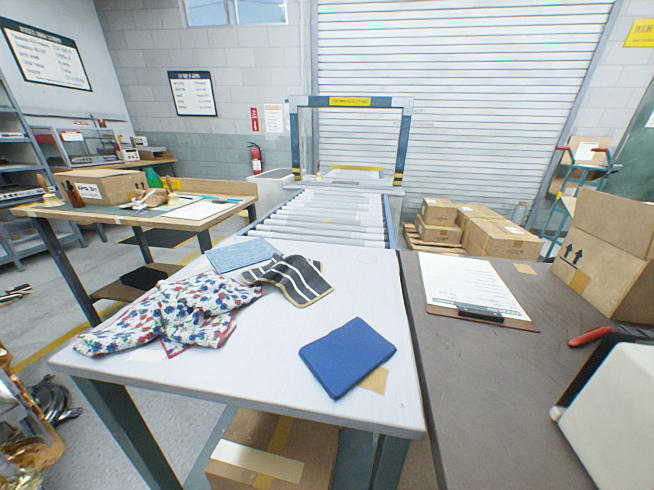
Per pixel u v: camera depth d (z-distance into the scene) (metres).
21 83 2.464
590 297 0.573
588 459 0.271
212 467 0.668
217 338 0.425
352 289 0.600
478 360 0.415
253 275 0.641
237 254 0.745
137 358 0.401
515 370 0.399
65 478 0.898
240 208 1.343
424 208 2.941
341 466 0.787
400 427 0.319
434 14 2.518
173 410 1.128
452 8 2.479
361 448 0.834
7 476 0.672
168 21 2.969
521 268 0.721
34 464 0.741
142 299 0.541
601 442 0.259
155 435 1.033
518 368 0.403
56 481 0.890
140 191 1.278
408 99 1.636
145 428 0.540
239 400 0.351
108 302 1.817
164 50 3.114
